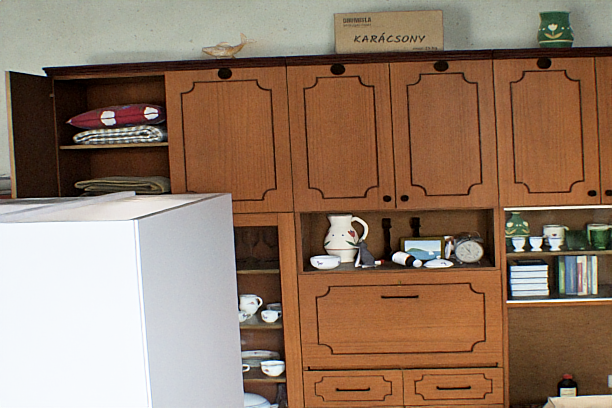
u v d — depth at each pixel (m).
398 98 3.891
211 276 2.813
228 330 3.012
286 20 4.347
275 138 3.942
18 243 2.136
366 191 3.926
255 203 3.969
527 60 3.838
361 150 3.918
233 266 3.138
